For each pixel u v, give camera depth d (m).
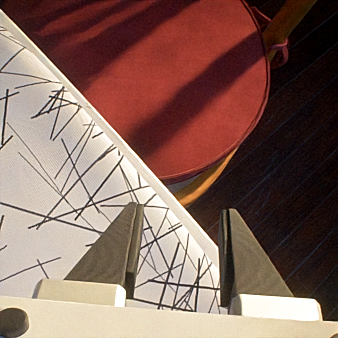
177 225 0.401
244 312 0.110
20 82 0.405
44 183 0.395
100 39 0.712
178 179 0.715
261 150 1.265
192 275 0.394
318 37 1.347
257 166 1.256
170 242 0.396
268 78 0.744
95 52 0.707
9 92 0.403
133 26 0.724
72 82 0.695
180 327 0.093
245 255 0.129
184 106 0.709
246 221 1.230
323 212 1.258
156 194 0.404
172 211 0.404
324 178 1.273
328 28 1.357
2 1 0.719
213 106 0.714
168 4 0.739
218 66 0.725
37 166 0.397
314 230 1.247
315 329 0.092
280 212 1.244
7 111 0.401
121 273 0.123
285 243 1.233
